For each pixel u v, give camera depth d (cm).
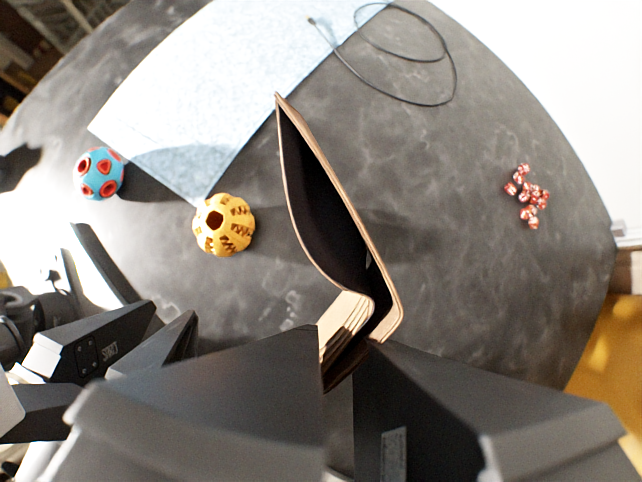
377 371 6.1
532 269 34.8
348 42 33.8
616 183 34.5
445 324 32.1
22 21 63.1
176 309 28.2
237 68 30.9
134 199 28.3
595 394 33.2
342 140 32.2
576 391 38.5
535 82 36.6
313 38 32.8
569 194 38.0
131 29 29.5
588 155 37.4
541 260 35.3
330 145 31.9
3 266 69.8
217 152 29.8
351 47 33.8
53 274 23.2
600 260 38.6
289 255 30.4
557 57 28.3
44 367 6.5
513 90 38.1
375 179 32.3
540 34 27.4
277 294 29.9
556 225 36.5
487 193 34.5
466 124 35.1
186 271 28.7
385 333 7.3
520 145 36.6
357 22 34.1
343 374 7.8
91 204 27.3
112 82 28.6
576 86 29.3
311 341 6.7
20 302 14.3
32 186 25.5
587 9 17.9
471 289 32.9
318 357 5.0
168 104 29.3
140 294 27.7
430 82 35.0
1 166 22.7
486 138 35.4
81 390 7.0
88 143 27.6
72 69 27.4
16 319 13.2
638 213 32.7
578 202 38.4
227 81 30.6
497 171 35.1
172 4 30.8
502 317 33.4
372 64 33.9
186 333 14.8
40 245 25.3
